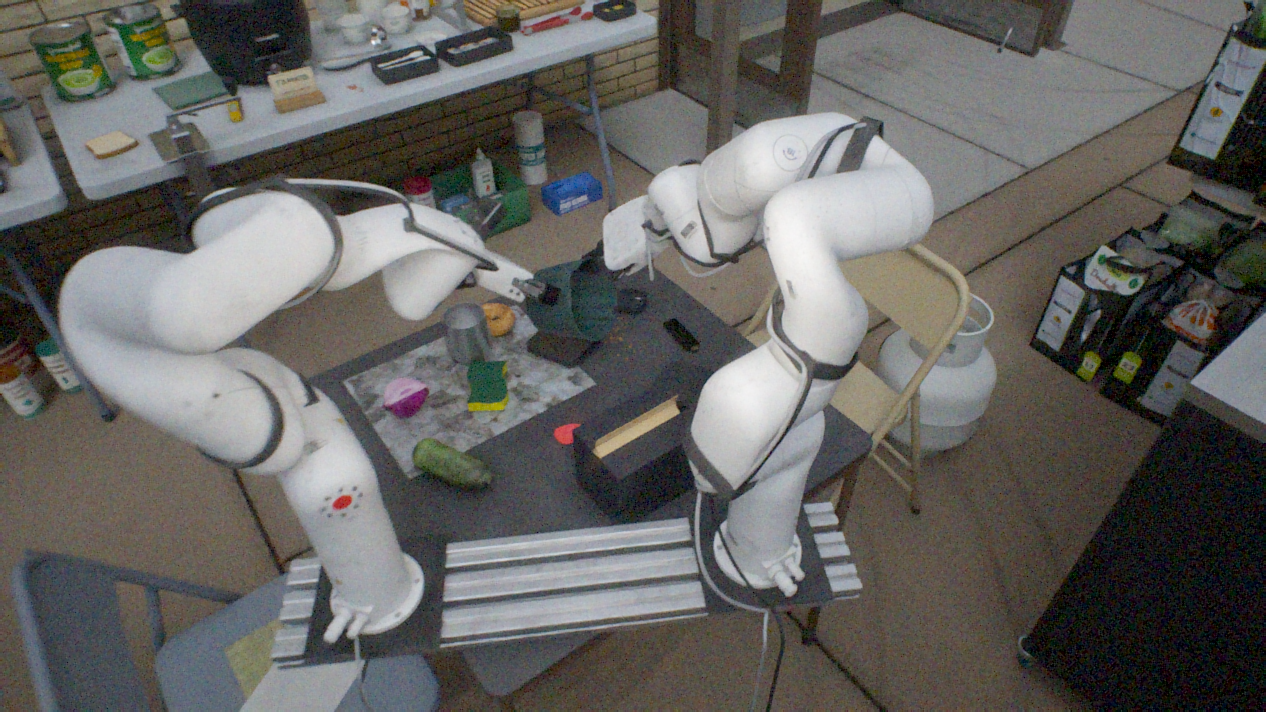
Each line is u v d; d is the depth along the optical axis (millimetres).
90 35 2292
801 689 1775
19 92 2486
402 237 898
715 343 1563
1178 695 1442
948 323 1615
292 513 2145
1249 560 1223
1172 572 1342
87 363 710
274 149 3058
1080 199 3251
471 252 943
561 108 3756
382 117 3250
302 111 2270
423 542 1177
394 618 1076
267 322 2738
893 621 1892
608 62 3774
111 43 2561
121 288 663
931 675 1794
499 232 3108
